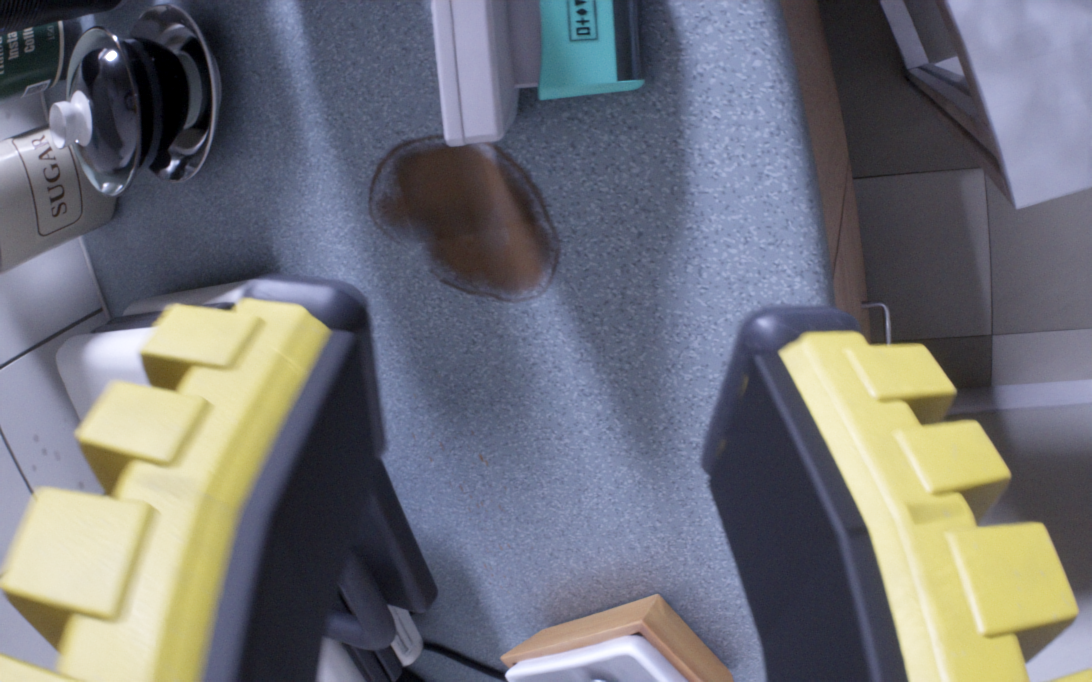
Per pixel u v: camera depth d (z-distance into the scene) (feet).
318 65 0.979
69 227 1.299
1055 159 0.829
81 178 1.271
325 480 0.167
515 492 1.196
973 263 3.239
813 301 0.818
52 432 1.488
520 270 0.983
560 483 1.138
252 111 1.083
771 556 0.178
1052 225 2.916
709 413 0.951
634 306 0.930
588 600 1.249
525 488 1.180
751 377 0.195
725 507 0.213
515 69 0.726
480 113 0.682
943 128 3.017
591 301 0.956
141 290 1.527
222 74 1.079
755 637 1.109
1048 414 3.067
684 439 0.989
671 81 0.770
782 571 0.170
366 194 1.049
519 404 1.099
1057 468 2.661
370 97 0.964
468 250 1.007
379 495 1.131
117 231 1.477
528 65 0.723
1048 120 0.809
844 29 3.033
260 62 1.027
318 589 0.165
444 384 1.154
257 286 0.188
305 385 0.167
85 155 0.949
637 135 0.820
